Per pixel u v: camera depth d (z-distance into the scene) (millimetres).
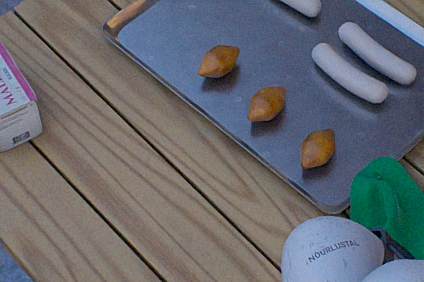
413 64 1621
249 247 1458
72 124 1576
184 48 1647
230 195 1504
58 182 1521
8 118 1504
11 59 1545
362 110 1576
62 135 1566
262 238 1465
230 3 1696
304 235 929
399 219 1444
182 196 1505
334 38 1652
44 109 1592
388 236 988
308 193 1499
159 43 1654
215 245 1461
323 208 1472
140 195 1507
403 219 1461
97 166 1535
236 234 1469
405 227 1458
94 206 1504
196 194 1506
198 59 1635
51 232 1477
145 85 1613
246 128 1563
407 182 1496
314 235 924
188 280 1432
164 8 1693
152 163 1536
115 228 1484
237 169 1528
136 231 1475
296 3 1662
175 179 1520
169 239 1467
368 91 1560
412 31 1650
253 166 1530
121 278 1436
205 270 1440
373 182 1475
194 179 1520
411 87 1598
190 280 1432
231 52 1594
